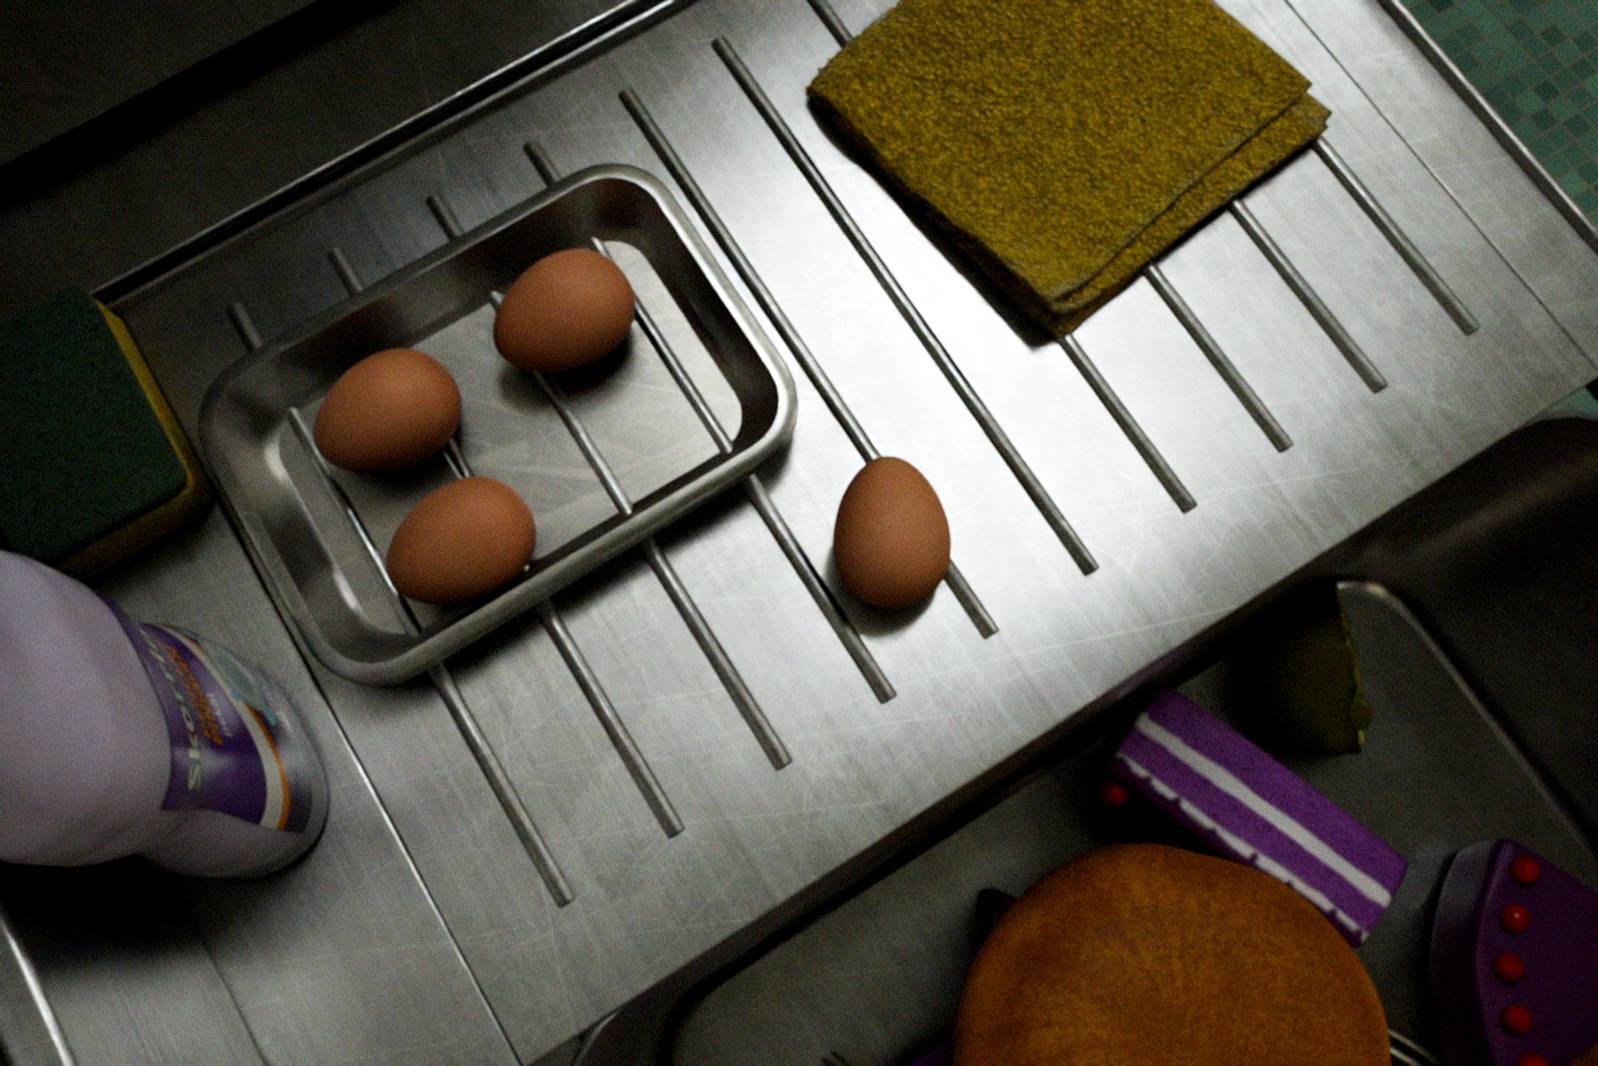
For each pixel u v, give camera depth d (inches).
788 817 19.80
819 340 21.74
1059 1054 21.71
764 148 22.65
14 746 12.84
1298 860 24.39
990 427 21.19
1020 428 21.29
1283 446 21.04
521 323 20.23
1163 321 21.72
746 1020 27.88
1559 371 21.37
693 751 20.08
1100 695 20.19
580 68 23.11
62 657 13.73
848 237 22.15
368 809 19.95
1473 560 26.84
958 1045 22.85
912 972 28.07
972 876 28.54
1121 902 22.71
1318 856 24.43
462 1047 19.06
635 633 20.55
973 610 20.45
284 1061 19.06
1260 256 21.98
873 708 20.19
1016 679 20.27
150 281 21.97
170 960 18.10
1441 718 29.22
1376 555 28.30
